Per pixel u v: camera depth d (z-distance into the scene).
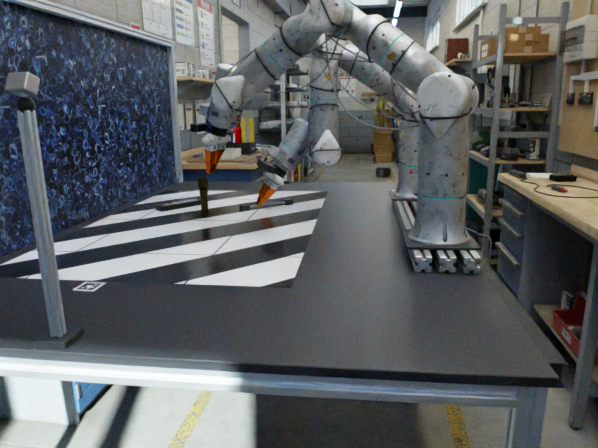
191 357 0.800
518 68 4.160
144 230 1.631
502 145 3.803
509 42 3.208
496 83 3.247
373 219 1.739
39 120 1.518
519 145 4.100
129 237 1.546
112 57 1.960
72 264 1.285
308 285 1.113
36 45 1.493
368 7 11.517
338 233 1.558
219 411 2.108
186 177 3.761
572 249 2.579
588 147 2.682
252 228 1.635
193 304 1.015
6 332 0.896
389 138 10.985
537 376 0.725
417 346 0.824
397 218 1.749
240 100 1.474
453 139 1.188
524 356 0.784
